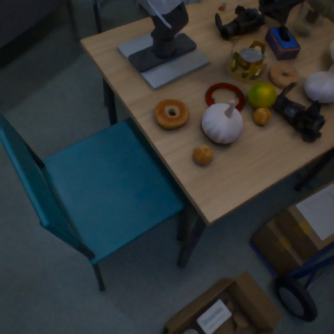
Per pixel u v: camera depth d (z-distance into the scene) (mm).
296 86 884
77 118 1687
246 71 864
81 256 1332
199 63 887
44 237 1362
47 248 1339
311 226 1083
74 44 1973
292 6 600
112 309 1238
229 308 1223
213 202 691
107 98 1108
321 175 1460
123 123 1131
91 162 1044
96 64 884
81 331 1191
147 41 920
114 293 1268
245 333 1219
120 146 1082
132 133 1112
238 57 865
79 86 1801
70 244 693
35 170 771
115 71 867
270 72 879
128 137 1102
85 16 2119
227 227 1437
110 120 1220
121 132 1111
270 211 1489
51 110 1704
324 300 1301
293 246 1174
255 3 1073
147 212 970
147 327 1214
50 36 1999
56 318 1208
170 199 996
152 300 1264
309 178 1431
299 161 758
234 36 975
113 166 1042
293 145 781
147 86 847
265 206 1500
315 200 1135
